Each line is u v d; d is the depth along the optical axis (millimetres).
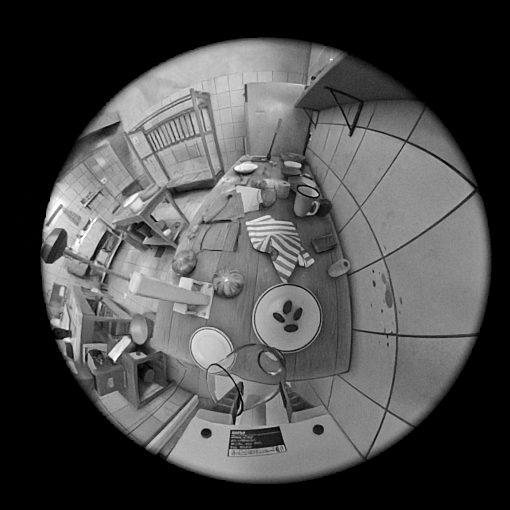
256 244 354
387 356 116
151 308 948
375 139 129
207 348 229
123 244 1381
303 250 369
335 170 391
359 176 251
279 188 452
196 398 529
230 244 376
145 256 1267
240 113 769
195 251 361
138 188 1294
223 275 279
